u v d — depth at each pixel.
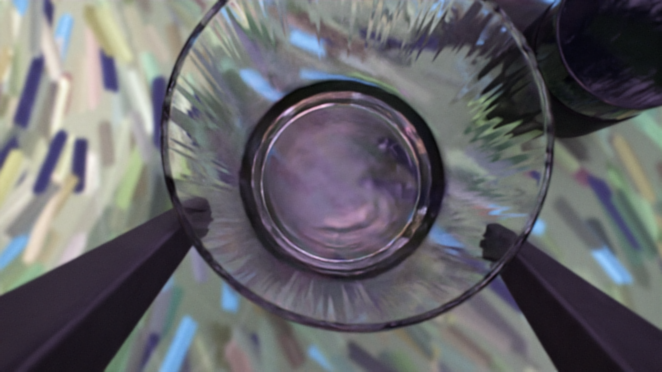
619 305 0.067
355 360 0.182
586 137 0.192
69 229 0.188
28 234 0.187
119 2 0.199
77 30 0.197
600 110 0.152
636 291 0.185
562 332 0.067
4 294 0.057
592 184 0.190
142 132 0.192
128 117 0.193
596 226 0.188
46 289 0.058
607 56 0.147
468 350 0.182
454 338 0.183
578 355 0.062
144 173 0.190
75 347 0.053
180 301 0.184
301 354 0.182
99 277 0.063
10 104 0.194
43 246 0.187
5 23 0.198
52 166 0.191
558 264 0.082
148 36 0.197
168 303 0.184
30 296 0.056
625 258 0.187
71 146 0.192
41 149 0.191
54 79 0.195
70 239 0.187
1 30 0.197
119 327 0.064
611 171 0.191
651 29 0.148
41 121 0.193
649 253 0.187
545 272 0.078
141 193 0.189
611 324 0.062
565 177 0.190
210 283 0.185
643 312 0.184
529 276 0.079
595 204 0.189
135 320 0.069
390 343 0.182
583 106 0.154
